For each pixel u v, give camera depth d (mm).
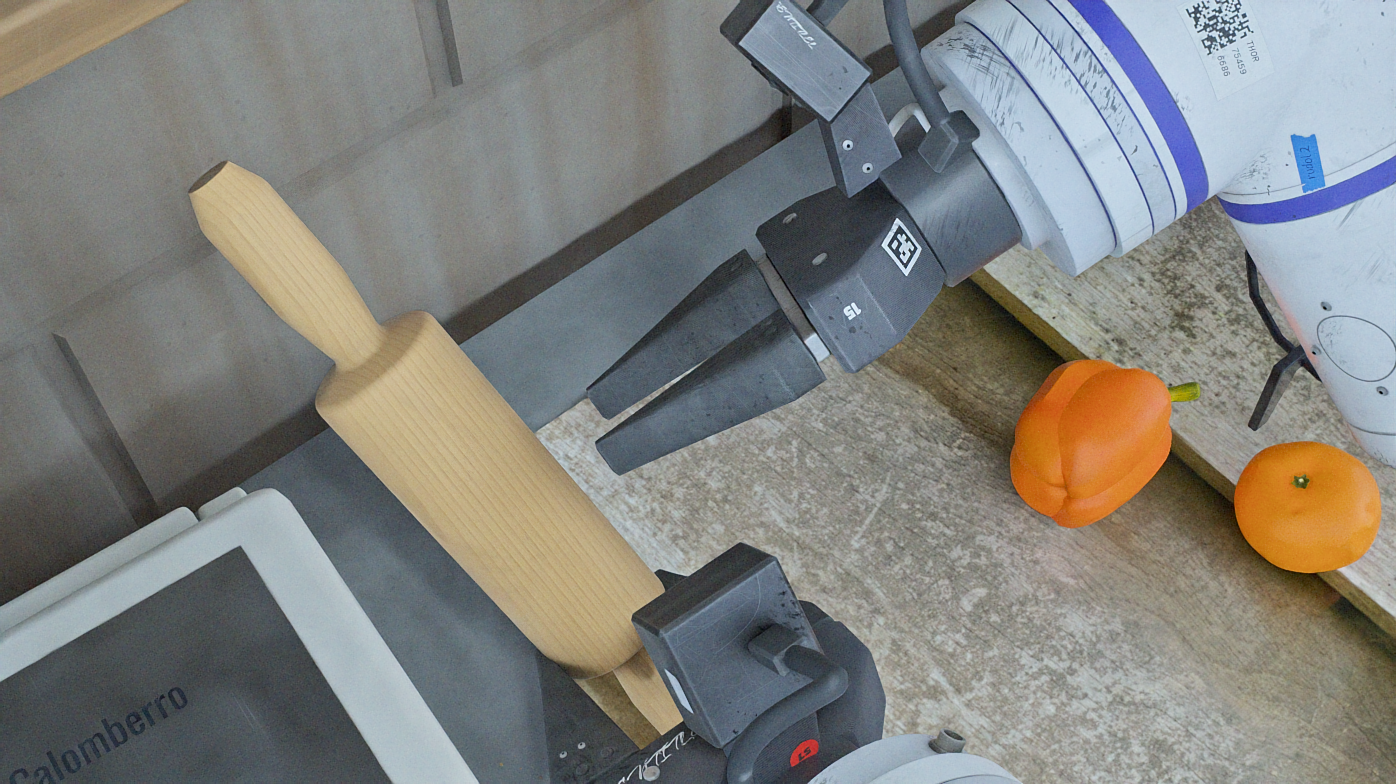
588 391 618
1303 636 841
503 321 967
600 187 1006
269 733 705
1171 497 889
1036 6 541
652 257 991
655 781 538
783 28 537
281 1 755
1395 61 533
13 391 800
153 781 694
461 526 574
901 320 542
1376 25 529
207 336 866
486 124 901
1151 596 856
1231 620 847
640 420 557
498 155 925
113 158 750
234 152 795
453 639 852
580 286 980
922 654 840
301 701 713
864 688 550
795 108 1089
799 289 542
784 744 505
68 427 841
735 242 996
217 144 785
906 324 543
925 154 557
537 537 581
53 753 702
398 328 564
